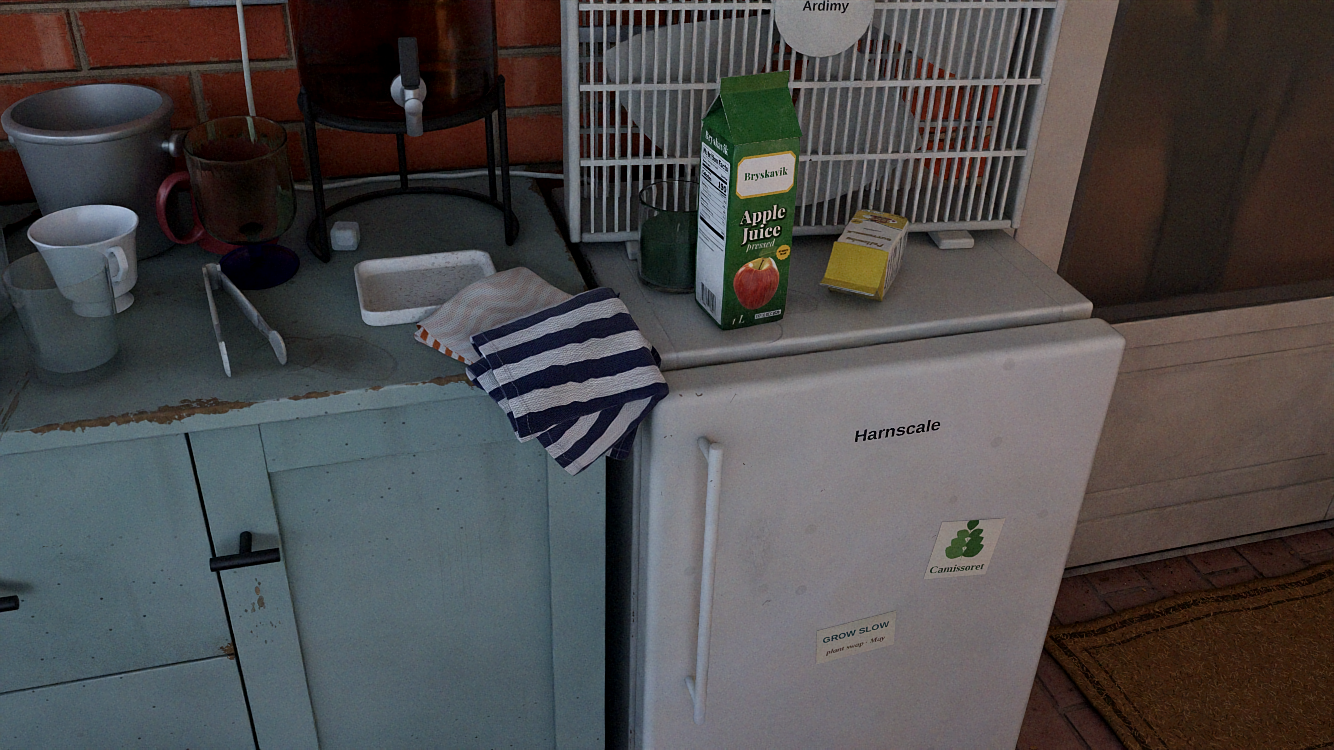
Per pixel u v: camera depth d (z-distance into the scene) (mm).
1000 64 1213
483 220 1252
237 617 1062
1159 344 1857
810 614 1204
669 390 1021
